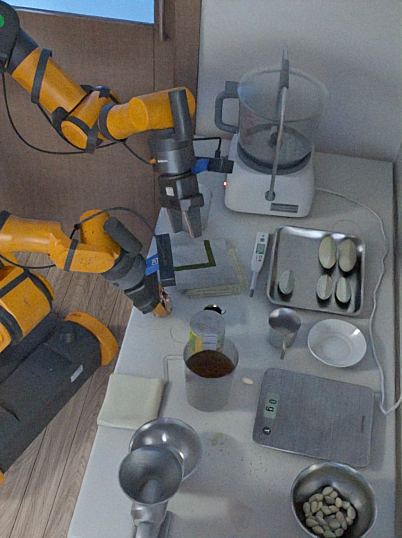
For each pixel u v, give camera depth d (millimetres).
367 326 1734
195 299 1764
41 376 2225
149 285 1624
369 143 2143
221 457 1500
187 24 1942
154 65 2198
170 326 1709
